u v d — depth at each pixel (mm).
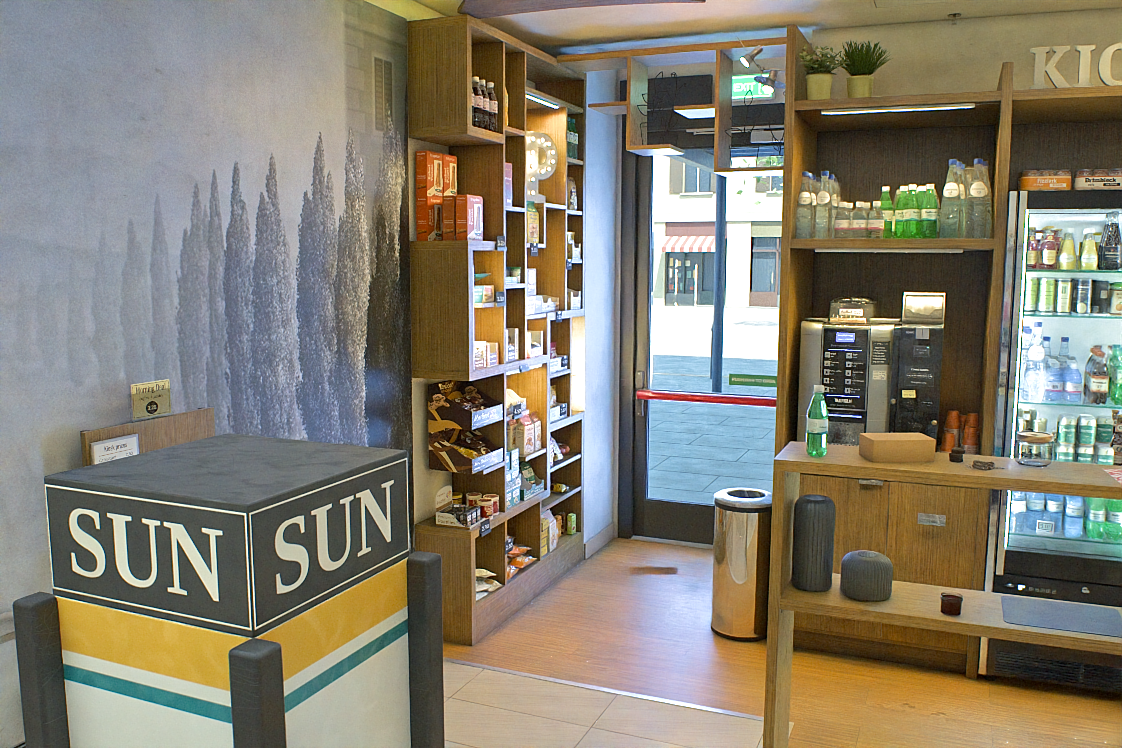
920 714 3672
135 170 2789
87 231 2645
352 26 3735
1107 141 4162
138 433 2747
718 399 5679
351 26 3729
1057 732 3512
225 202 3145
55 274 2556
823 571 3019
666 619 4675
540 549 5017
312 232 3580
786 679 3216
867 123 4358
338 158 3703
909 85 4479
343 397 3821
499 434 4553
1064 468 2800
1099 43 4145
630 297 5851
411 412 4307
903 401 3992
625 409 5950
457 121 4053
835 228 4030
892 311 4614
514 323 4711
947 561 3972
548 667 4116
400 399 4216
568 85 5260
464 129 4045
